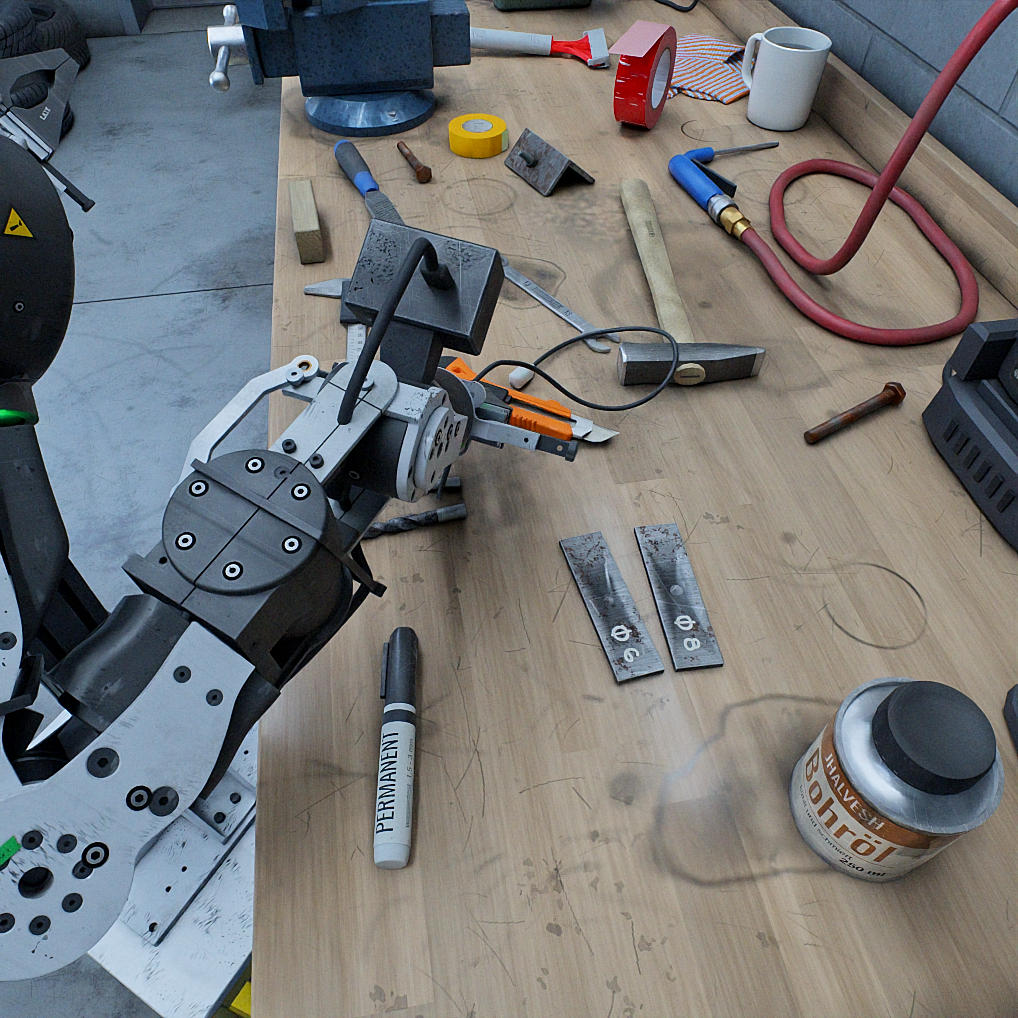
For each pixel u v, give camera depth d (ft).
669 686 1.504
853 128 2.995
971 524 1.774
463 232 2.584
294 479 1.013
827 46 2.896
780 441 1.947
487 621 1.597
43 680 2.058
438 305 1.201
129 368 6.668
